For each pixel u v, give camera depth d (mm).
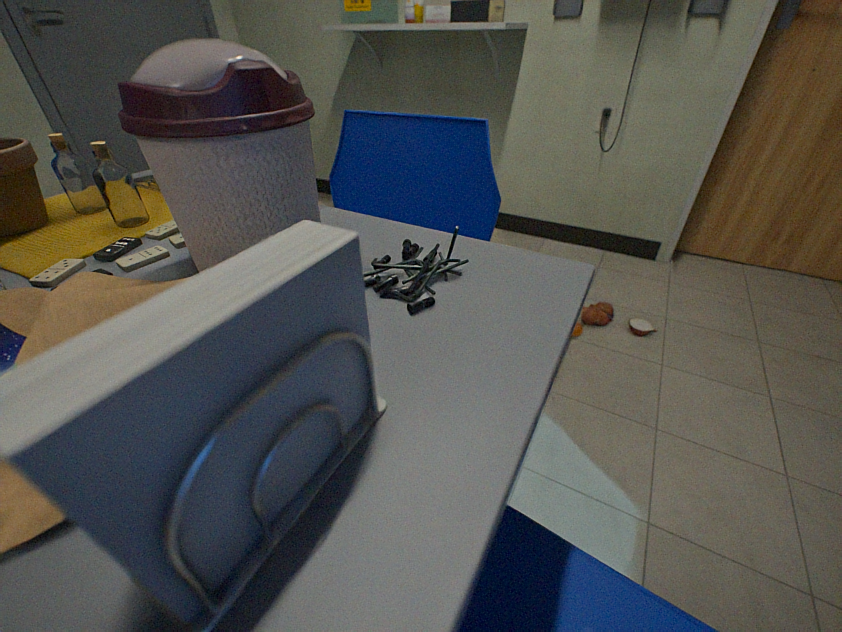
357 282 209
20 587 185
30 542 201
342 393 228
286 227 380
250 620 174
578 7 1571
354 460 237
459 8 1631
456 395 278
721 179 1777
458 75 1941
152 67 303
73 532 205
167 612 173
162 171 332
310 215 404
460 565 191
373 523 207
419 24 1627
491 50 1738
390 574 188
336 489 223
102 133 1994
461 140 814
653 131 1678
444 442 247
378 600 179
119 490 124
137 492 130
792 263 1812
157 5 2045
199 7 2220
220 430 146
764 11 1352
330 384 214
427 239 482
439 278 407
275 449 178
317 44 2219
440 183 877
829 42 1419
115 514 125
